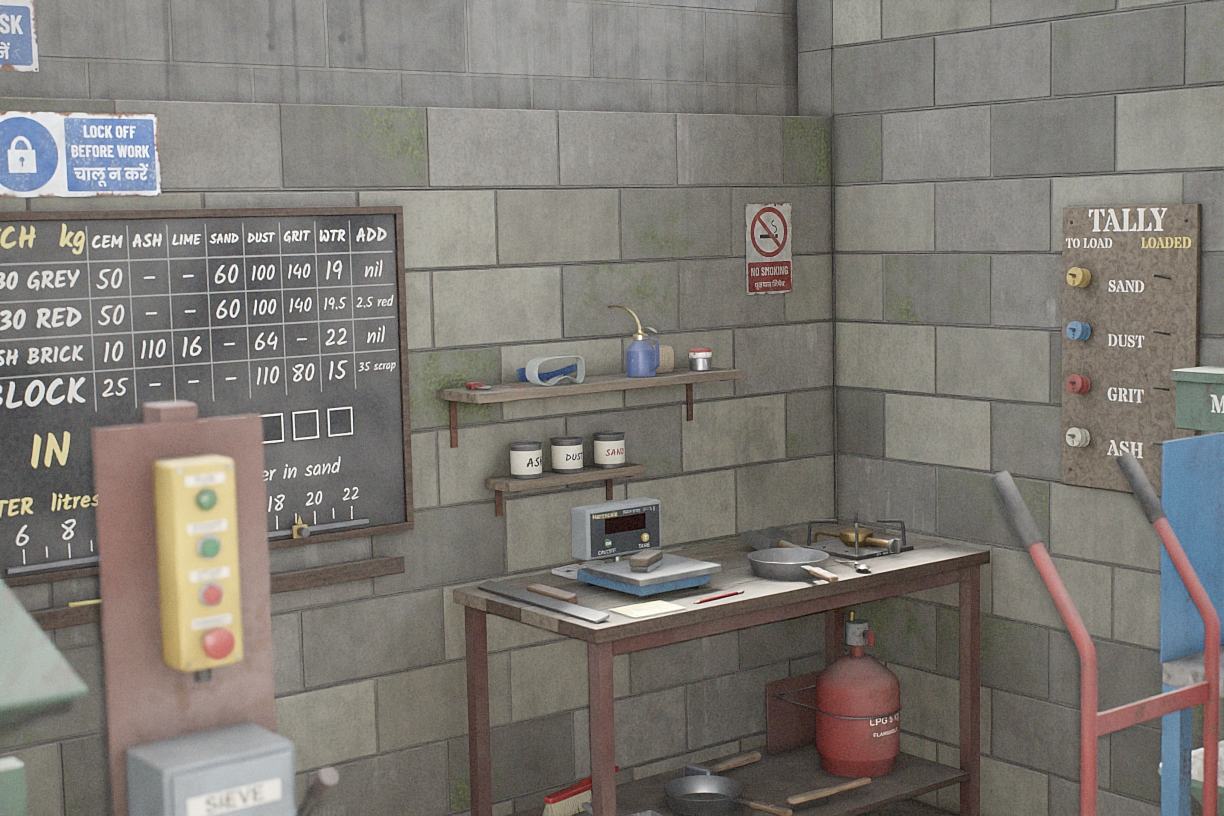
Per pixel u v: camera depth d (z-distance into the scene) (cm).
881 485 516.1
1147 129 434.3
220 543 213.2
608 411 476.7
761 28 522.6
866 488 521.1
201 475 211.4
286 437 415.4
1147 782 450.5
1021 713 481.3
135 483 213.0
